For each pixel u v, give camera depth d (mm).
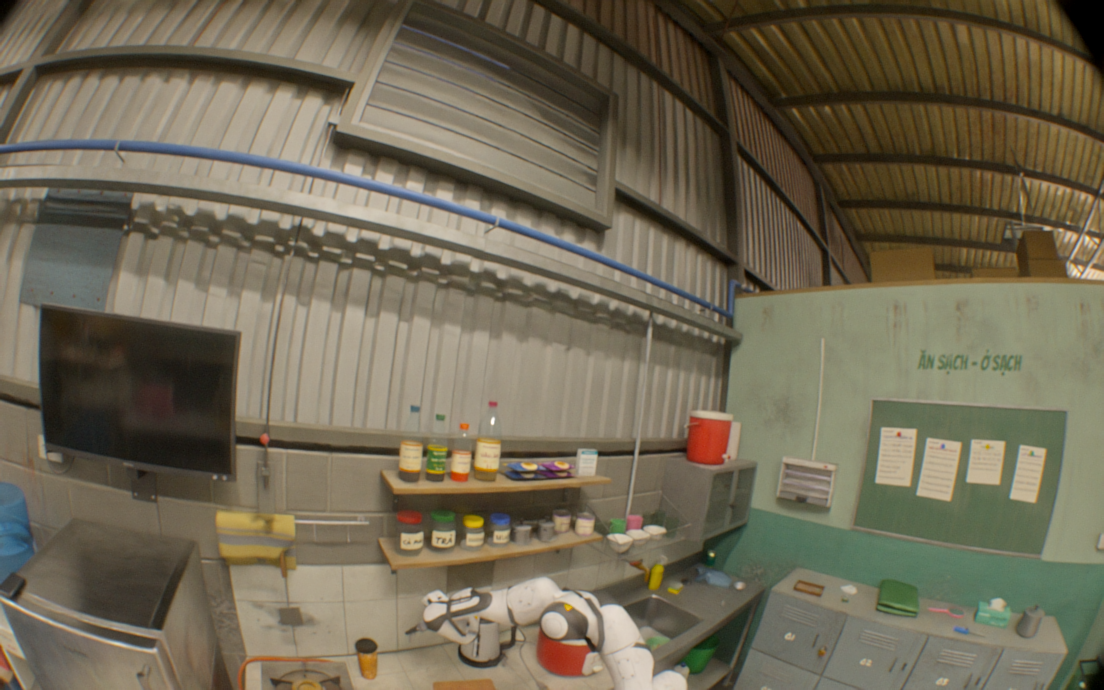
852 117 2889
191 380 751
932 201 3463
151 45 552
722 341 2561
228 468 835
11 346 435
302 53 1009
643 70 2081
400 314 1359
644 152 2058
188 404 753
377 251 1292
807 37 2090
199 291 950
